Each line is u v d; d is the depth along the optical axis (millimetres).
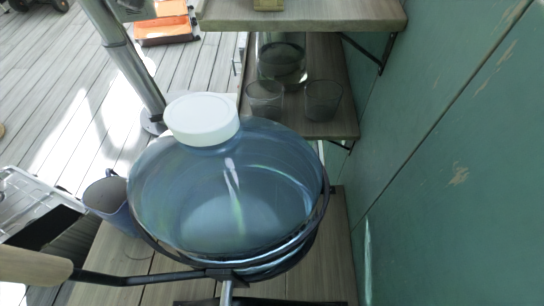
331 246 739
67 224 1156
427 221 344
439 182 317
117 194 731
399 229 429
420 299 360
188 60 2623
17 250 202
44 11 3187
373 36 562
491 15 236
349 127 670
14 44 2797
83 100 2308
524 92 203
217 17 402
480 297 249
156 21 2897
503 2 223
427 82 345
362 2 426
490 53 240
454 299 287
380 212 517
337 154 961
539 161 191
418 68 369
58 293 1455
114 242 751
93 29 2954
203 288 681
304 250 526
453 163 290
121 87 2401
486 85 242
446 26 304
